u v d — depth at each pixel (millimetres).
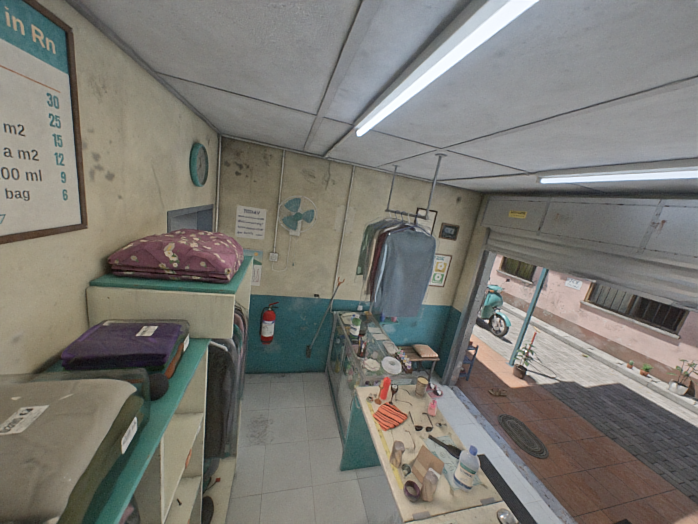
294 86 1029
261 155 2510
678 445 3174
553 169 1593
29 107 629
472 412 3121
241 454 2176
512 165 1668
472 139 1294
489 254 3089
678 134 876
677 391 4154
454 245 3369
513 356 4337
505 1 443
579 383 4189
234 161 2465
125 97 991
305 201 2735
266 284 2874
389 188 2931
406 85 793
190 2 638
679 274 1559
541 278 4013
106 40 864
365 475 2180
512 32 555
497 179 2226
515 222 2557
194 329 1016
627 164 1256
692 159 1055
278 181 2613
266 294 2906
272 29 688
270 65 890
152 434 626
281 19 642
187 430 1033
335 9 577
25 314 682
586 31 519
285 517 1805
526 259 2515
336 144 1892
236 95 1234
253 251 2736
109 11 735
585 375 4478
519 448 2723
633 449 2984
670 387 4228
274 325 2915
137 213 1155
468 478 1320
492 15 476
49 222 715
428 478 1247
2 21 553
